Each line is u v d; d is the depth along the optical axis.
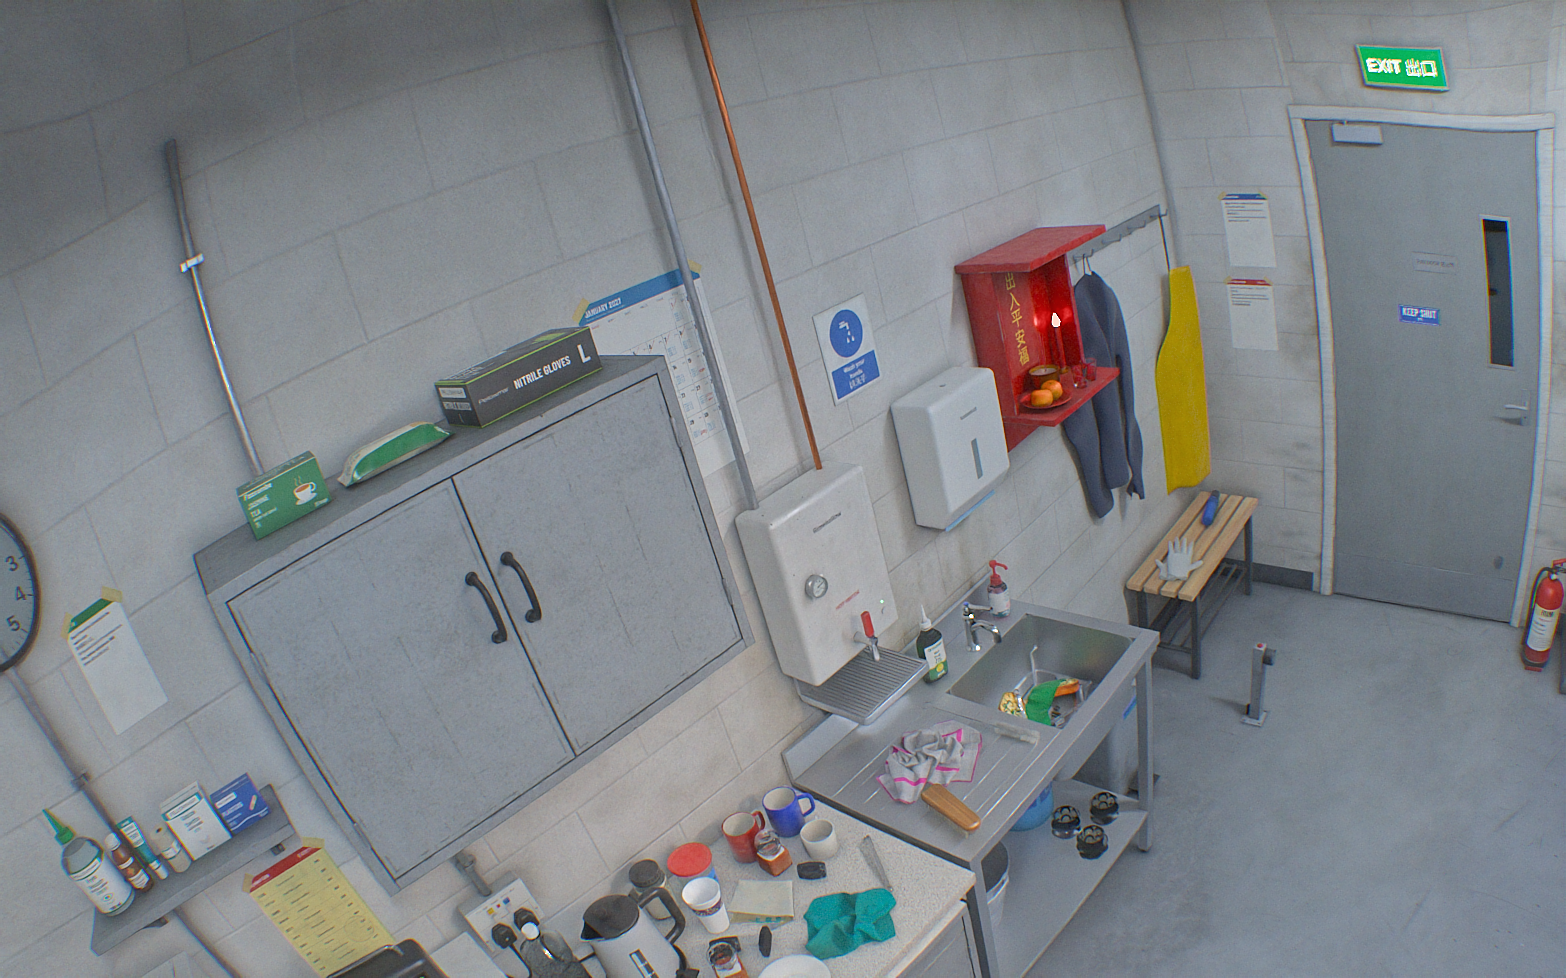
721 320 1.827
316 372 1.271
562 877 1.695
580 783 1.709
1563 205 1.937
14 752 0.876
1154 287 3.224
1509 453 2.489
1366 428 3.022
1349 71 2.390
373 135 1.269
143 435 1.059
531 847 1.639
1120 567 3.247
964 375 2.279
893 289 2.178
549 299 1.552
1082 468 2.940
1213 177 3.068
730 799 1.999
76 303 0.925
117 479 1.028
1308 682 3.009
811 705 2.149
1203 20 2.742
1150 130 3.134
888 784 2.015
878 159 2.091
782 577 1.870
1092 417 2.851
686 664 1.509
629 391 1.369
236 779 1.146
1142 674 2.291
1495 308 2.326
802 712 2.130
